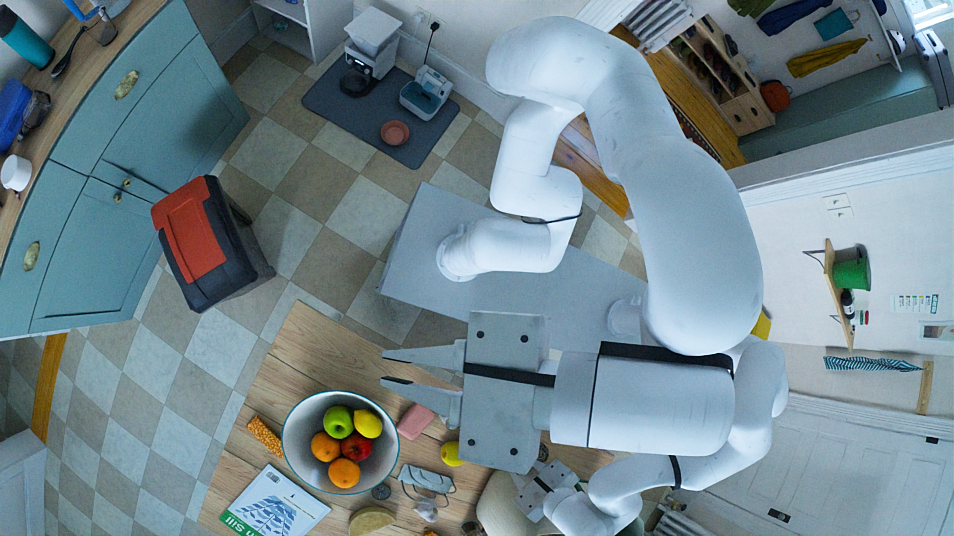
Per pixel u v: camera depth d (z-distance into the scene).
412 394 0.298
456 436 0.816
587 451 0.946
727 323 0.148
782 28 1.497
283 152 1.356
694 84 2.348
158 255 1.129
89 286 0.721
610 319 0.979
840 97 1.472
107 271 0.802
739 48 1.994
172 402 1.137
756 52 1.910
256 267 1.032
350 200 1.457
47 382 0.829
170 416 1.126
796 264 1.289
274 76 1.331
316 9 1.042
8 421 0.636
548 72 0.262
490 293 0.865
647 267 0.181
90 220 0.629
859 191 0.726
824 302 1.332
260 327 1.310
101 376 0.993
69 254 0.578
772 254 1.366
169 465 1.094
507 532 0.645
